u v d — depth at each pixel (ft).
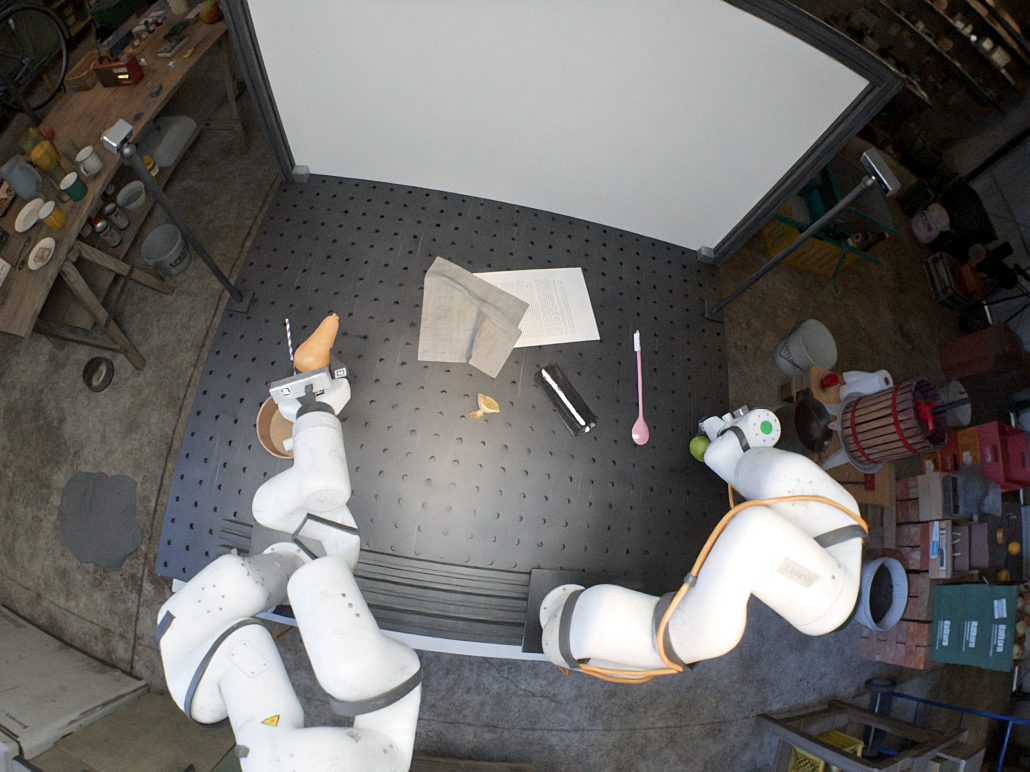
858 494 5.728
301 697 4.525
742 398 6.916
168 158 5.431
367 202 3.547
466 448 3.066
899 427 4.370
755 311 7.555
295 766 0.901
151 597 4.490
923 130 11.158
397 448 2.983
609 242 3.832
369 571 2.586
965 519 5.123
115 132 1.363
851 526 1.297
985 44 6.591
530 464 3.107
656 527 3.116
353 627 1.300
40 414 4.780
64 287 4.640
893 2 7.476
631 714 5.115
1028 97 7.033
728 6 1.771
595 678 5.220
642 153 3.000
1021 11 5.070
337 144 3.208
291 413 2.036
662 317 3.682
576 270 3.670
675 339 3.637
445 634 2.542
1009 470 6.040
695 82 2.319
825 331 6.746
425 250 3.488
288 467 2.807
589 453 3.204
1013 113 7.865
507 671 5.091
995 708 5.825
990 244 9.931
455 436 3.078
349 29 2.193
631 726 5.057
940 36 7.355
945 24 7.144
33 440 4.639
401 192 3.633
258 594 1.630
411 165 3.422
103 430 4.986
